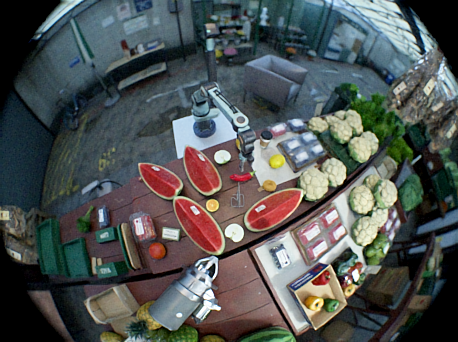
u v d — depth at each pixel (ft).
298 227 1.915
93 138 6.347
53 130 6.313
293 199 2.012
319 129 2.952
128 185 2.499
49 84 3.821
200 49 11.543
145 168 2.130
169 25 7.176
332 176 2.156
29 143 3.169
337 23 11.222
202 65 9.504
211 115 2.874
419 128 3.584
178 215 2.002
